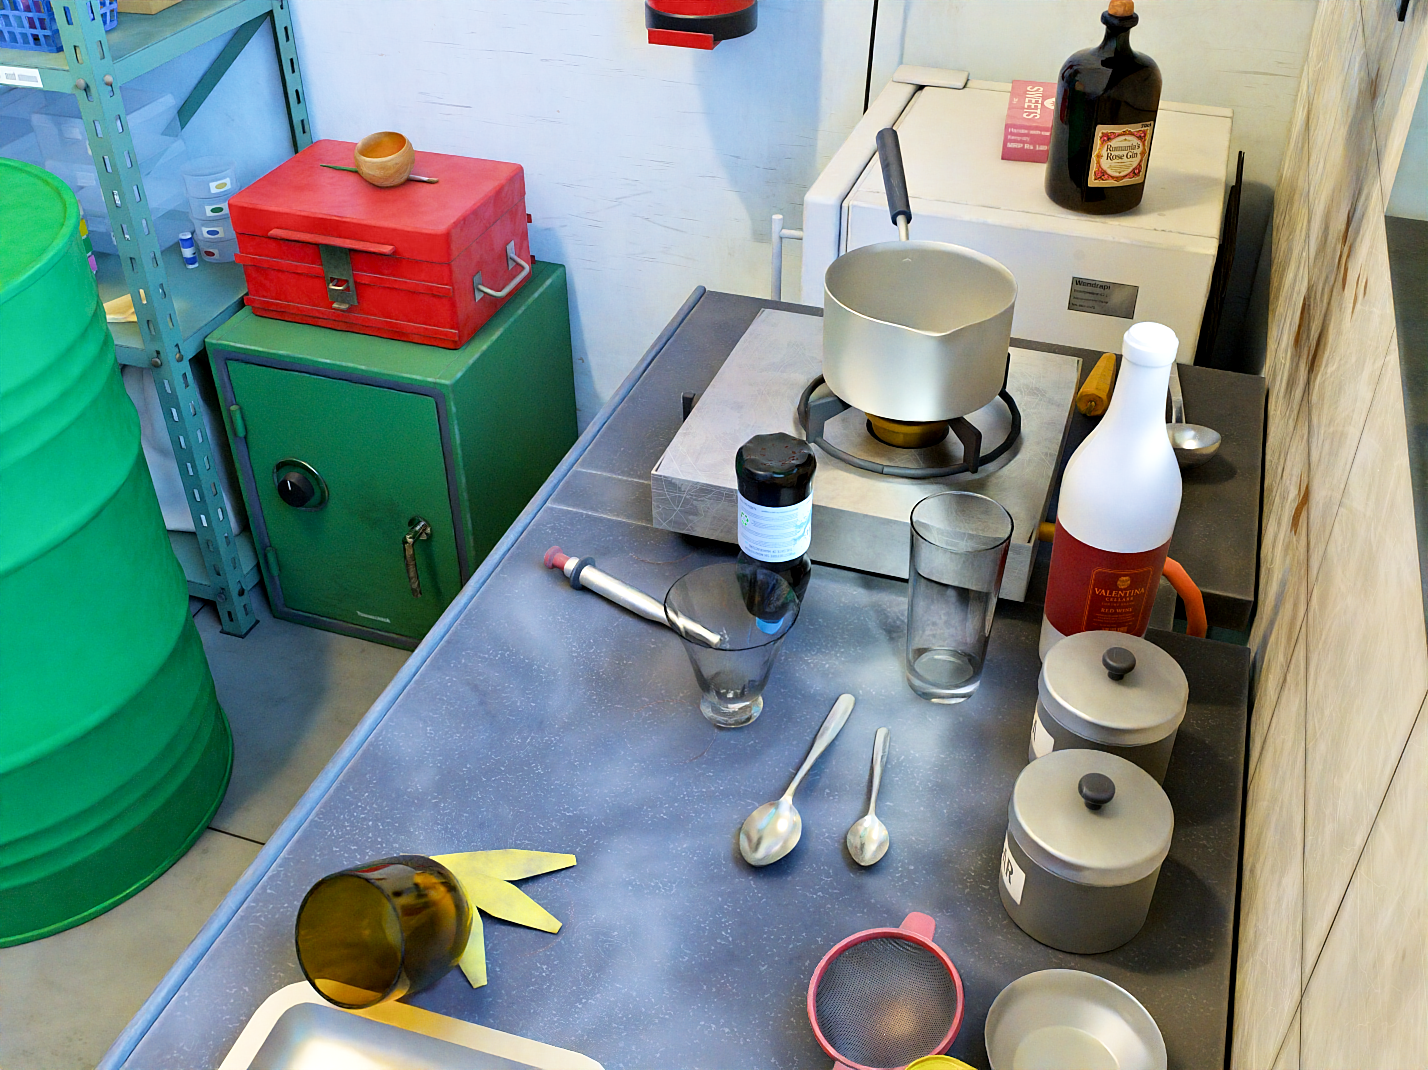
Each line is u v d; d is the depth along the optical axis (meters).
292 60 2.202
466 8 2.093
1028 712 1.026
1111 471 0.937
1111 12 1.397
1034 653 1.078
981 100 1.771
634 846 0.927
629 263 2.256
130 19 1.987
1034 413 1.210
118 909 1.918
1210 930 0.869
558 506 1.239
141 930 1.889
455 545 2.166
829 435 1.201
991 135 1.674
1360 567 0.718
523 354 2.190
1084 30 1.820
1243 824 0.961
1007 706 1.031
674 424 1.345
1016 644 1.087
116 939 1.877
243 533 2.448
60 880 1.848
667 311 2.284
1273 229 1.761
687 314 1.522
